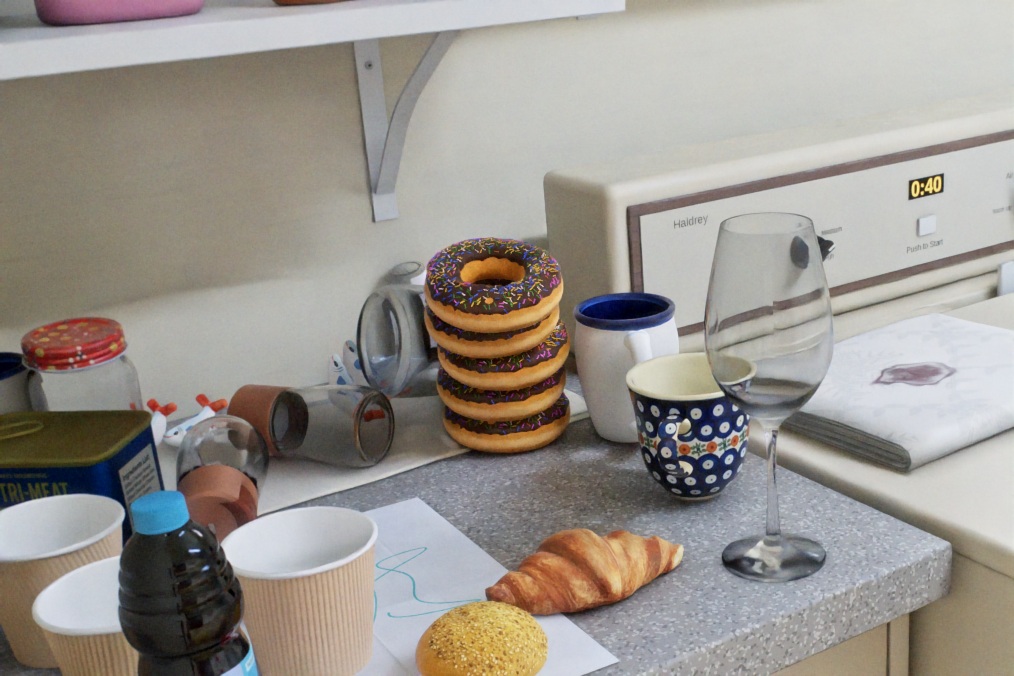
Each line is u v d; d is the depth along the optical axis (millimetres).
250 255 1256
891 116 1494
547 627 869
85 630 728
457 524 1018
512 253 1085
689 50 1476
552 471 1101
